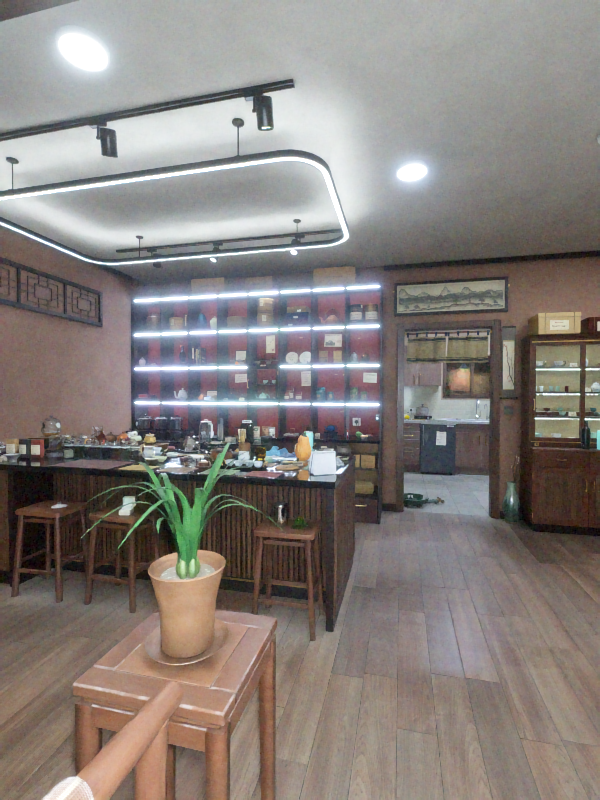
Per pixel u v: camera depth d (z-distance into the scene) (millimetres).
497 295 4251
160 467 2588
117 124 2157
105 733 1555
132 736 426
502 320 4252
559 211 3165
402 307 4480
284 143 2317
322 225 3437
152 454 2842
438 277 4396
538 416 3973
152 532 2642
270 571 2450
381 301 4257
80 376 4194
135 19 1552
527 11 1516
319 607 2399
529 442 3954
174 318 4869
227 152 2404
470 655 2026
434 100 1976
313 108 2034
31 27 1586
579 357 4073
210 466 2612
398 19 1550
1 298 3360
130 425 4974
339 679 1855
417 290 4440
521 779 1372
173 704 494
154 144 2329
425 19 1550
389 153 2411
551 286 4139
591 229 3506
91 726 735
